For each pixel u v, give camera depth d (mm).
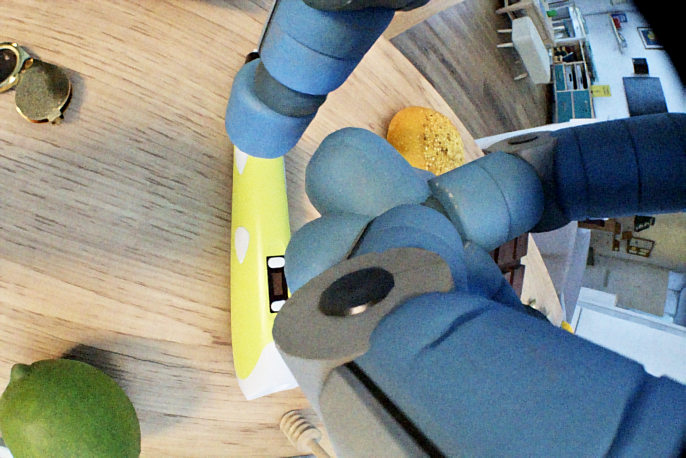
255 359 132
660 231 1878
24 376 88
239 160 131
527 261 377
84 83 106
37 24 84
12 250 106
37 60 86
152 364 148
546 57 1408
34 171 105
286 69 51
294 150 162
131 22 107
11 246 105
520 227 51
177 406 159
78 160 114
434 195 56
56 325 121
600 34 1569
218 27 127
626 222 2389
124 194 127
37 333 117
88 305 128
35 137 101
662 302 2246
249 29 134
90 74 106
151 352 147
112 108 115
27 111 91
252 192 128
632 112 1390
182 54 123
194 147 137
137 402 147
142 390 147
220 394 170
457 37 1305
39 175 106
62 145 108
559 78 1990
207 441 172
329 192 61
